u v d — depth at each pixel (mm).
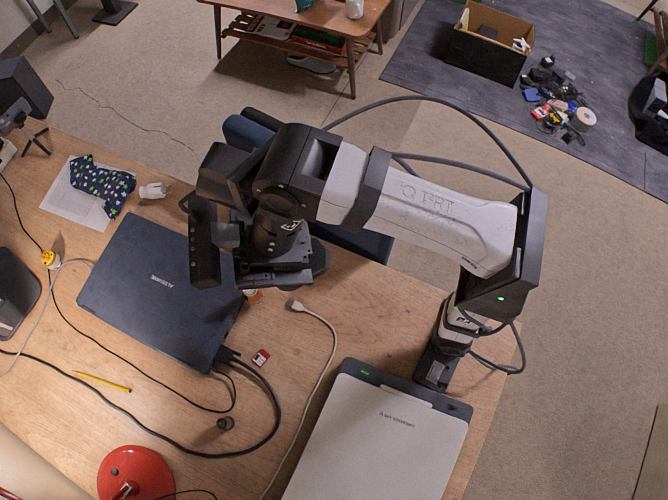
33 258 848
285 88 2017
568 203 1764
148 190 880
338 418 683
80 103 2011
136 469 659
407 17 2171
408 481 638
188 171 1815
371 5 1682
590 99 2037
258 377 747
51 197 914
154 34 2228
